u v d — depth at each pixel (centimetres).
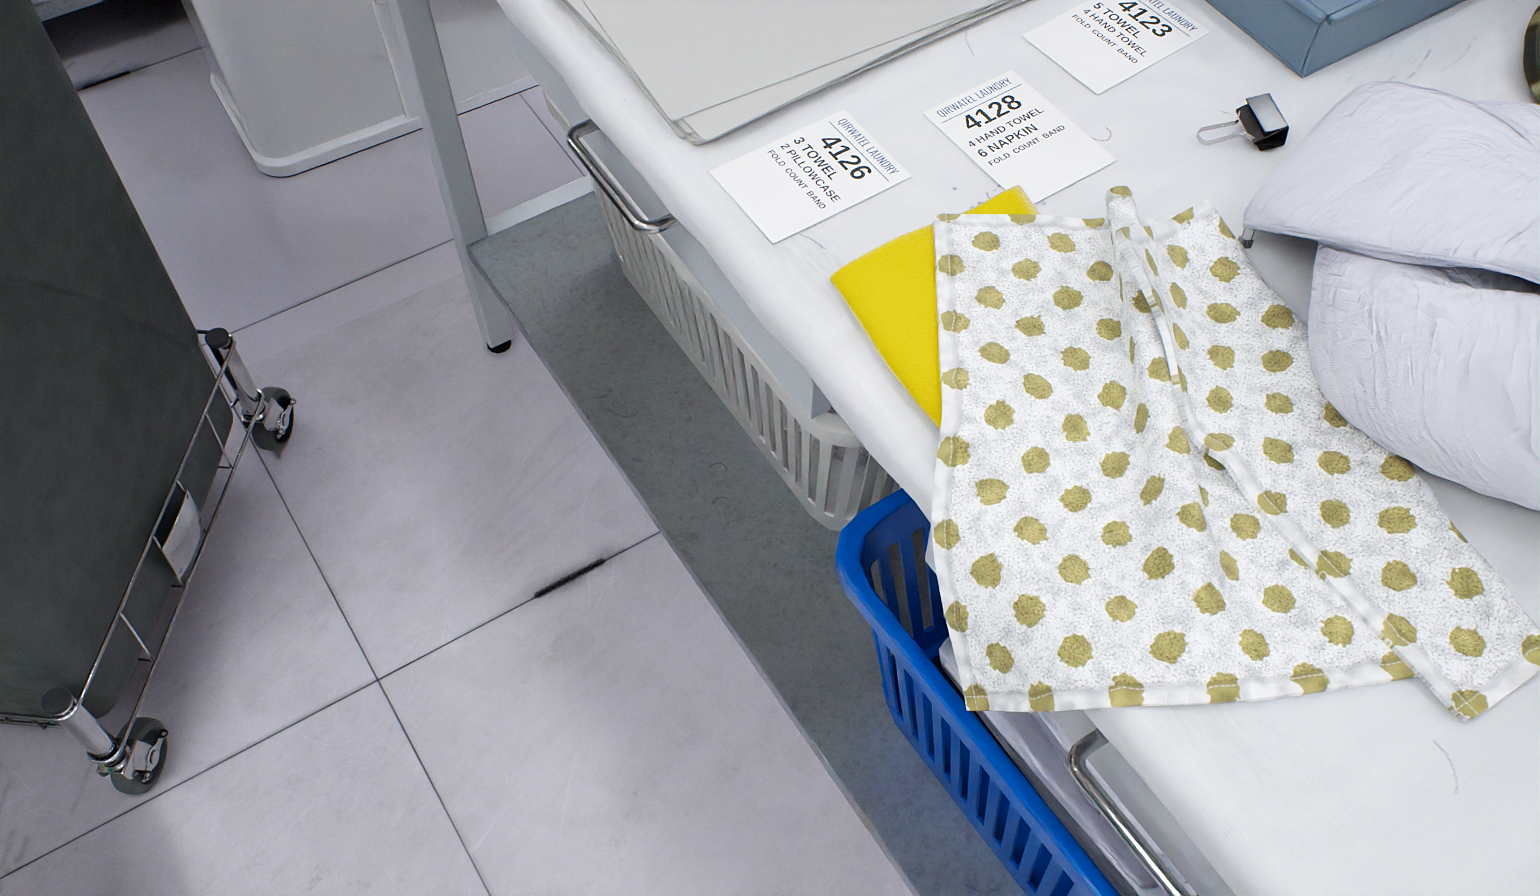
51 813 152.0
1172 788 65.2
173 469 151.5
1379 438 71.0
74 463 132.3
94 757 143.7
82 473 133.8
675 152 88.2
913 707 134.6
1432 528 70.3
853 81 92.1
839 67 90.9
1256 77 92.1
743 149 88.3
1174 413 72.7
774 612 140.9
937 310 78.7
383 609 166.1
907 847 127.2
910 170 87.3
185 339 151.2
